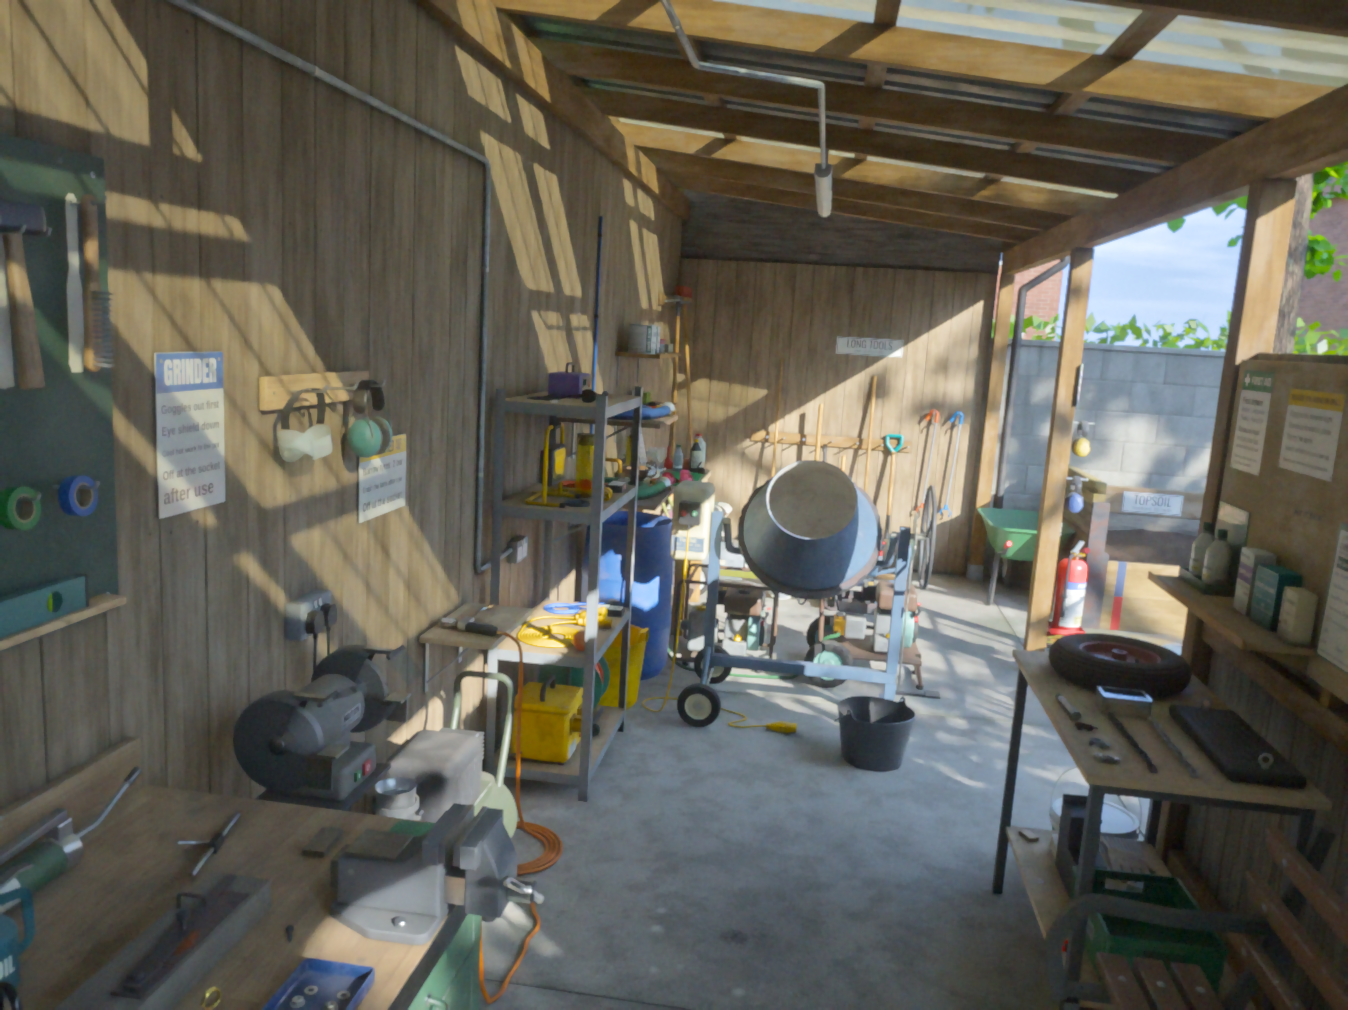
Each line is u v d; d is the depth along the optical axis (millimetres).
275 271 2215
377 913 1480
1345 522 2406
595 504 3687
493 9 3286
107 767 1767
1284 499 2729
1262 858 2800
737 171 6360
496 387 3777
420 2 2810
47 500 1582
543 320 4324
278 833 1720
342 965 1354
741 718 4808
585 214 4895
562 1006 2708
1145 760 2430
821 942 3064
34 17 1507
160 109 1802
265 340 2198
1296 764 2654
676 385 7435
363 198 2598
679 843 3604
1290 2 2269
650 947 2989
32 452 1544
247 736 1947
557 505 3763
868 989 2855
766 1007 2753
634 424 4370
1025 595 7548
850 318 7917
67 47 1575
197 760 2077
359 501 2703
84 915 1461
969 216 6203
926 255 7738
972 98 4014
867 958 2998
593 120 4706
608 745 4241
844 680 5259
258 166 2117
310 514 2459
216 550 2080
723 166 6367
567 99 4241
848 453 8034
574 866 3410
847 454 8036
